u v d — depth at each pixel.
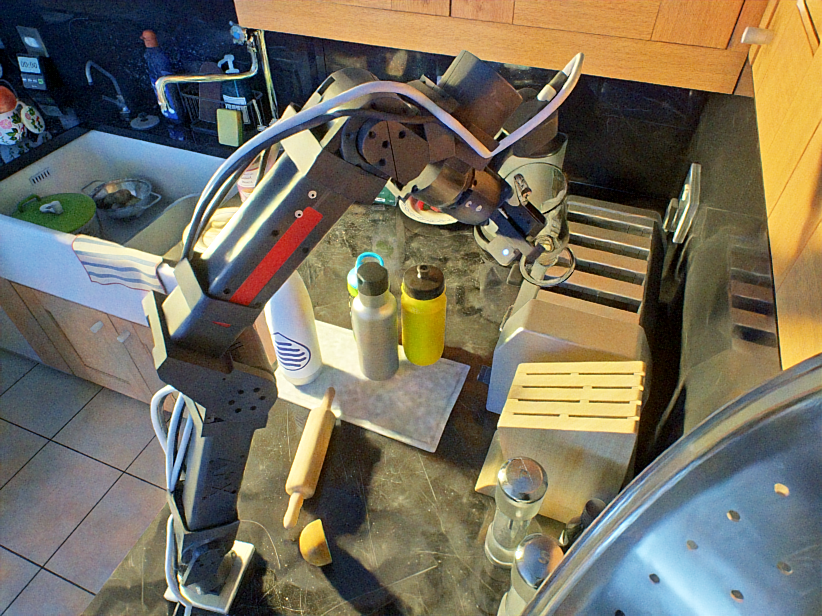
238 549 0.731
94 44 1.722
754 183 0.590
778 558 0.148
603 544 0.182
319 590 0.706
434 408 0.903
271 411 0.906
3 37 1.855
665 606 0.170
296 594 0.702
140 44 1.653
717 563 0.160
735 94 0.844
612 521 0.183
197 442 0.542
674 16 0.826
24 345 1.946
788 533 0.144
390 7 0.978
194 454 0.556
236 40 1.284
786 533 0.145
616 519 0.181
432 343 0.922
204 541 0.611
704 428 0.159
